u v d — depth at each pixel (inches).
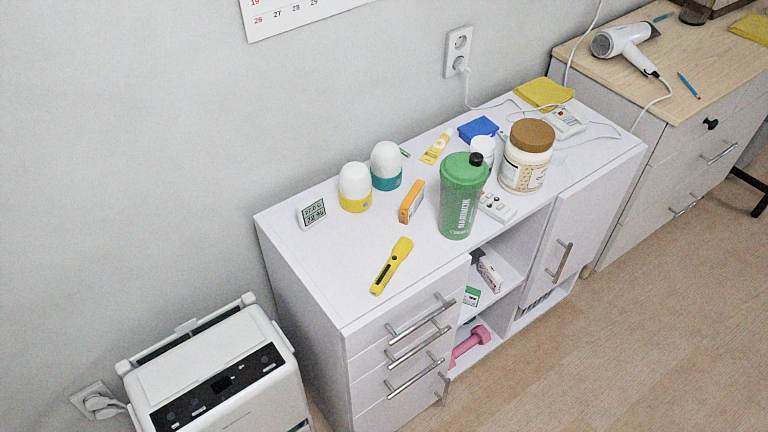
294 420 51.96
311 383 61.31
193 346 46.11
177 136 39.22
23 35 29.42
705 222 85.32
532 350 70.30
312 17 39.59
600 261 70.95
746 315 73.90
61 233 38.40
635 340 71.30
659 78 56.31
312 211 44.55
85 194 37.64
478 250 60.47
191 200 43.73
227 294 54.05
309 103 44.92
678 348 70.53
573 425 63.76
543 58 62.23
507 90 61.83
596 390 66.66
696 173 71.09
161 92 36.35
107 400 50.89
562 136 52.45
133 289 45.93
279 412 48.85
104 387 50.81
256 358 45.62
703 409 65.08
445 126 54.83
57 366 46.14
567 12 59.40
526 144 44.07
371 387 48.14
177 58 35.54
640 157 53.64
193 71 36.81
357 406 48.98
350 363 42.17
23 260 37.91
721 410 65.00
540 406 65.29
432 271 42.67
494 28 53.48
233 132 42.04
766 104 70.82
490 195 46.99
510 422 63.98
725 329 72.44
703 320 73.36
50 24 29.88
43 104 32.26
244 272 53.51
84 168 36.39
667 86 55.63
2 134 31.91
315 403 65.49
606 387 66.93
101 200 38.70
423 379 55.73
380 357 45.09
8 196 34.44
